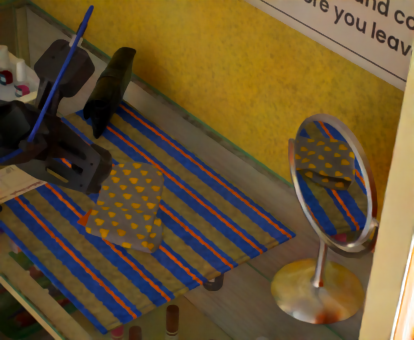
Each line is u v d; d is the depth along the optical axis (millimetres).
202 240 1436
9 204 1482
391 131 1346
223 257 1409
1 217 1458
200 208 1492
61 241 1422
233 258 1408
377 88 1335
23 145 975
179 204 1498
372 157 1394
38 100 1029
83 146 1043
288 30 1429
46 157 1061
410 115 664
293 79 1461
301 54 1427
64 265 1383
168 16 1644
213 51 1586
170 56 1684
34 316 1347
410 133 671
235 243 1434
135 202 1494
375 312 772
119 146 1607
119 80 1620
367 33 1303
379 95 1337
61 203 1488
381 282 753
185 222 1466
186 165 1574
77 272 1373
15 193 1501
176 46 1659
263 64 1501
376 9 1275
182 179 1546
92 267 1382
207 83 1631
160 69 1722
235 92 1582
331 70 1391
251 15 1480
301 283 1354
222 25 1543
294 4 1390
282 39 1446
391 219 718
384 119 1347
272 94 1512
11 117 1001
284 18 1417
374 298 766
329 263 1395
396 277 737
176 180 1543
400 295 743
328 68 1394
